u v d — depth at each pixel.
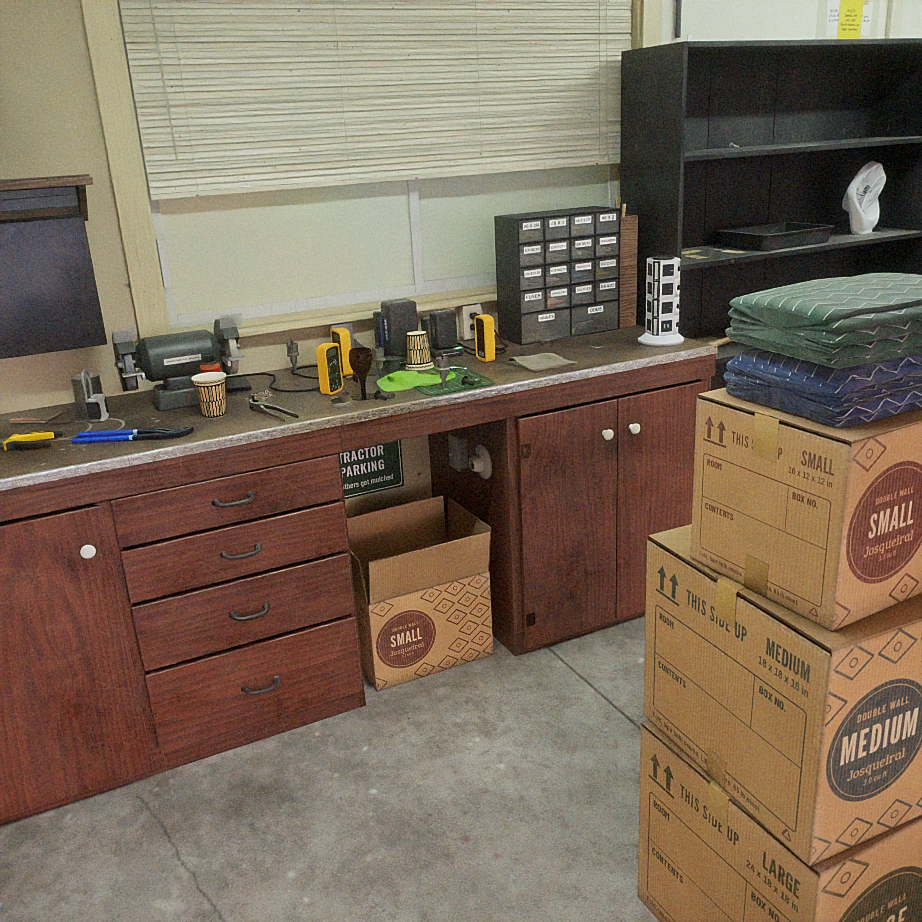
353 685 2.634
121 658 2.295
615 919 1.930
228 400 2.570
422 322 2.947
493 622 3.003
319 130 2.752
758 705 1.496
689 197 3.374
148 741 2.414
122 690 2.321
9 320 2.393
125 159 2.502
